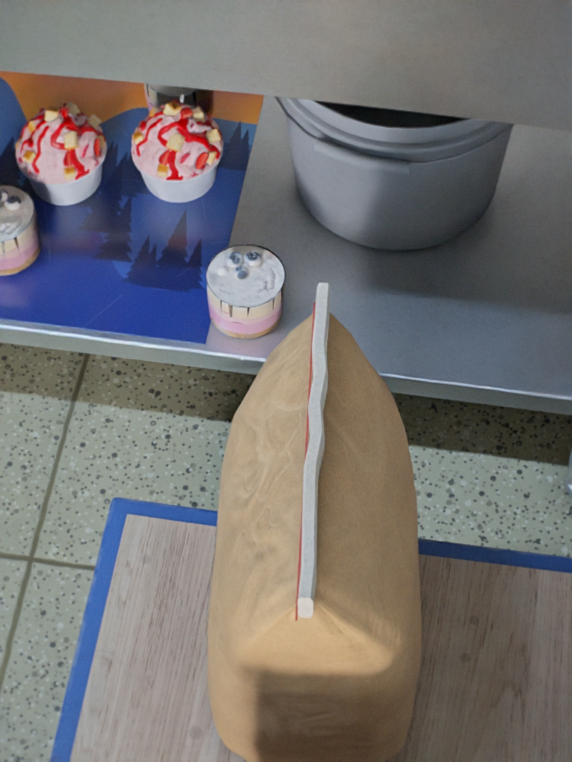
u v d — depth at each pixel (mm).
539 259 1539
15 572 1571
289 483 1045
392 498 1109
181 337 1487
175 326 1494
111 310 1505
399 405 1680
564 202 1580
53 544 1589
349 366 1103
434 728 1303
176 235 1555
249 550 1059
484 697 1318
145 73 1127
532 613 1362
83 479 1631
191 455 1647
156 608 1367
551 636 1349
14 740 1469
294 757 1227
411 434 1660
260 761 1244
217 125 1562
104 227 1562
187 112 1513
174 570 1387
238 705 1149
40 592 1558
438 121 1638
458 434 1659
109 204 1578
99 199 1582
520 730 1301
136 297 1513
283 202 1580
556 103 1086
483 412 1674
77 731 1302
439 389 1469
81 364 1711
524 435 1658
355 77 1097
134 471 1636
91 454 1648
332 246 1549
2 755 1461
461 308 1506
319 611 989
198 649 1345
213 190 1587
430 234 1523
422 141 1378
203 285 1521
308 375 1078
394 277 1527
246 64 1103
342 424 1072
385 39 1059
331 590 999
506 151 1618
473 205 1518
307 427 1046
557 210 1574
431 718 1308
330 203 1511
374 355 1477
